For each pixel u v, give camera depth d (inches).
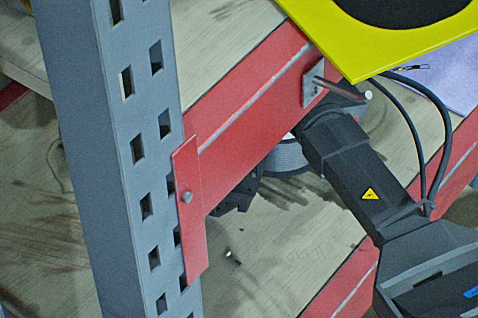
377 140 46.25
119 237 25.08
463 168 45.89
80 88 21.81
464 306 28.65
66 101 22.54
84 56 20.91
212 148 26.05
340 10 28.65
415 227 31.54
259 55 27.83
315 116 34.30
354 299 41.17
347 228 42.97
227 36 28.43
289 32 28.42
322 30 28.12
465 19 28.21
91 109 22.07
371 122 47.01
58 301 41.03
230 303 40.67
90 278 41.72
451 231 31.11
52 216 43.95
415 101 47.81
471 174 47.43
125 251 25.36
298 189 44.43
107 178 23.57
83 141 23.19
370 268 41.55
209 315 40.33
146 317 27.10
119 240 25.19
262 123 27.74
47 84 27.51
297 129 34.71
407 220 31.73
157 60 23.26
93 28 20.06
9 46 28.45
